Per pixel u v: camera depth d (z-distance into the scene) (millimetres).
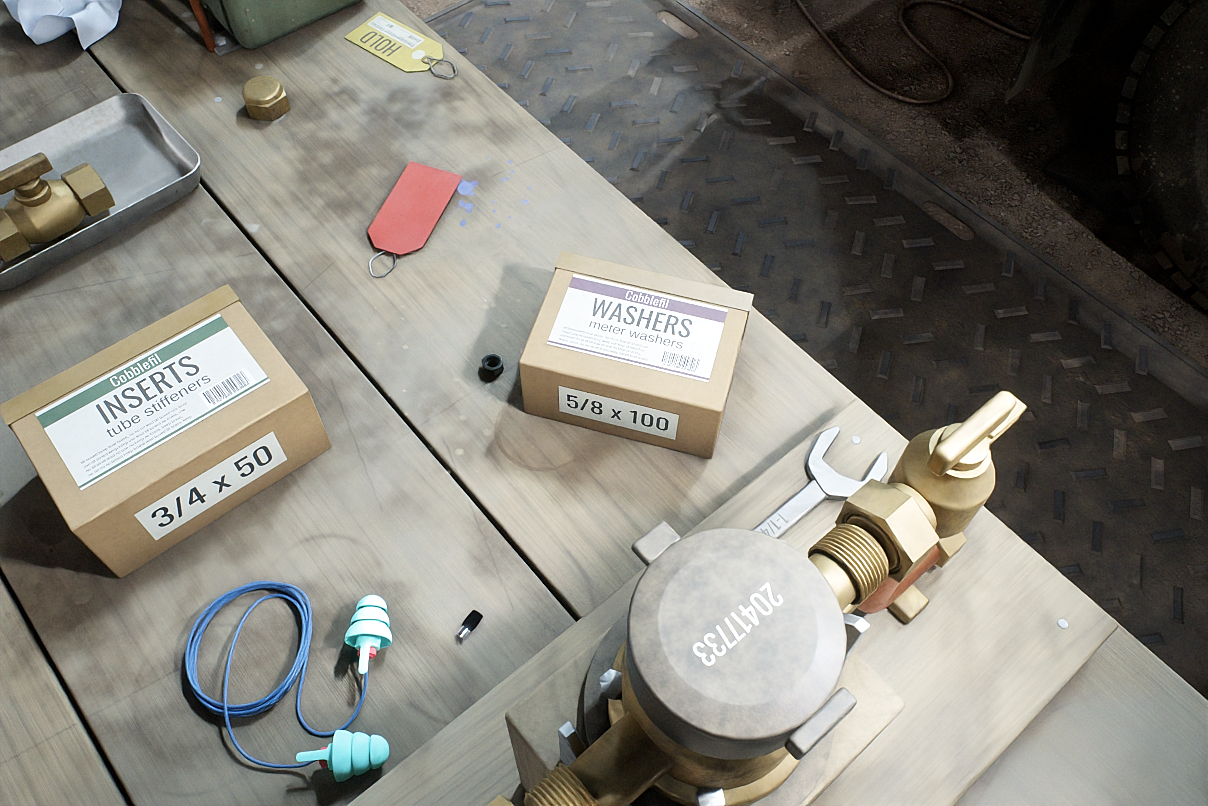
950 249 2010
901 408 1799
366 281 840
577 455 753
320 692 652
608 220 883
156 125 923
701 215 2047
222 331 710
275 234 867
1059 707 656
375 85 974
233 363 695
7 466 738
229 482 697
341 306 825
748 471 748
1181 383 1841
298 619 679
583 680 473
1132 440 1772
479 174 911
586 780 393
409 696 652
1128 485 1722
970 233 2040
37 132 930
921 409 1799
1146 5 2466
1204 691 1528
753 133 2183
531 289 839
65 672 656
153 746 631
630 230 877
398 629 676
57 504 634
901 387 1824
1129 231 2052
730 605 376
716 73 2289
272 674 658
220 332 709
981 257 2000
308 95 965
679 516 726
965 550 675
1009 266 1983
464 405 775
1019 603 655
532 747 456
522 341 809
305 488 733
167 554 703
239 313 720
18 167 792
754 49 2345
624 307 741
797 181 2106
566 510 727
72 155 908
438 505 728
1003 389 1826
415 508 726
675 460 752
